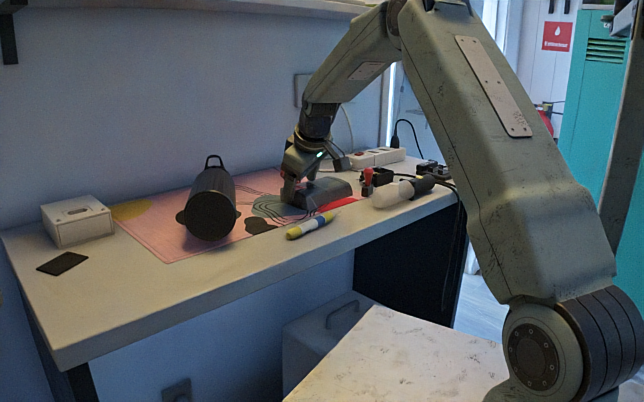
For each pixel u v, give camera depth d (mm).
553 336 274
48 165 783
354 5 978
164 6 807
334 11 941
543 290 280
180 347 1132
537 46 2116
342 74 589
